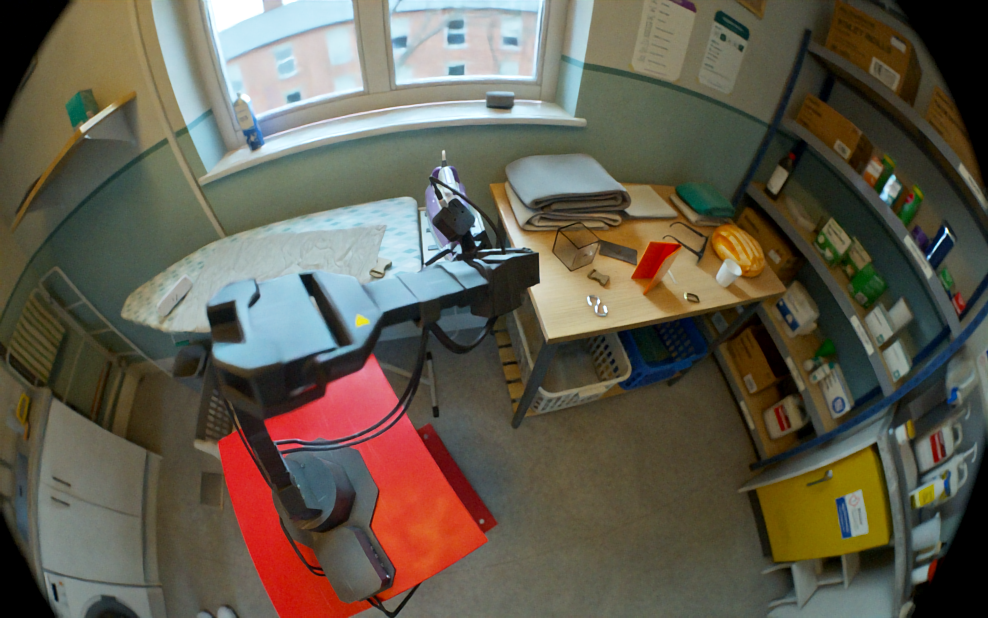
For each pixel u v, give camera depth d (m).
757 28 0.446
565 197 0.715
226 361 0.138
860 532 0.313
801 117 0.638
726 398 1.383
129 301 0.564
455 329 1.610
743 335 1.277
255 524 0.384
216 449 0.890
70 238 0.435
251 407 0.160
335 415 0.529
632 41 0.587
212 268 0.637
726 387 1.423
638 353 1.093
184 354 1.165
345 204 0.901
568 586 0.907
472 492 1.138
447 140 0.806
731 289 0.712
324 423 0.518
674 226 0.865
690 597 0.795
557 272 0.709
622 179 1.020
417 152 0.818
